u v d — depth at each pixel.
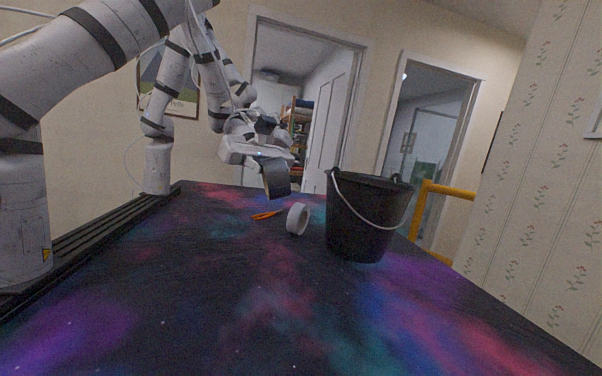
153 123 0.839
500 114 2.024
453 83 3.140
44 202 0.382
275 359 0.351
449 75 1.857
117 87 1.360
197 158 1.557
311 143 2.527
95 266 0.501
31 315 0.362
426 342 0.430
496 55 1.872
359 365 0.363
